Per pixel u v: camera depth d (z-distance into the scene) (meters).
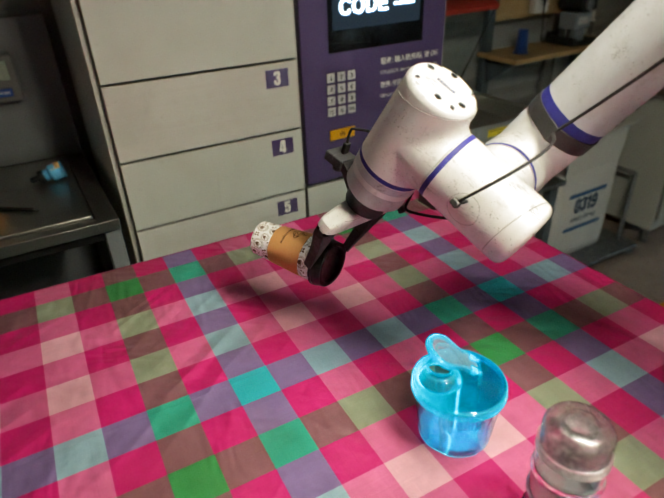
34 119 1.699
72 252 1.946
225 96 1.486
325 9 1.526
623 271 2.715
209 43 1.405
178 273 1.194
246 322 1.038
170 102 1.420
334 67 1.617
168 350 0.975
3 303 1.118
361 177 0.752
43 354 0.977
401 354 0.947
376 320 1.030
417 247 1.258
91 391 0.894
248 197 1.656
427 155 0.674
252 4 1.417
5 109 1.650
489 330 0.995
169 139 1.460
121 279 1.181
